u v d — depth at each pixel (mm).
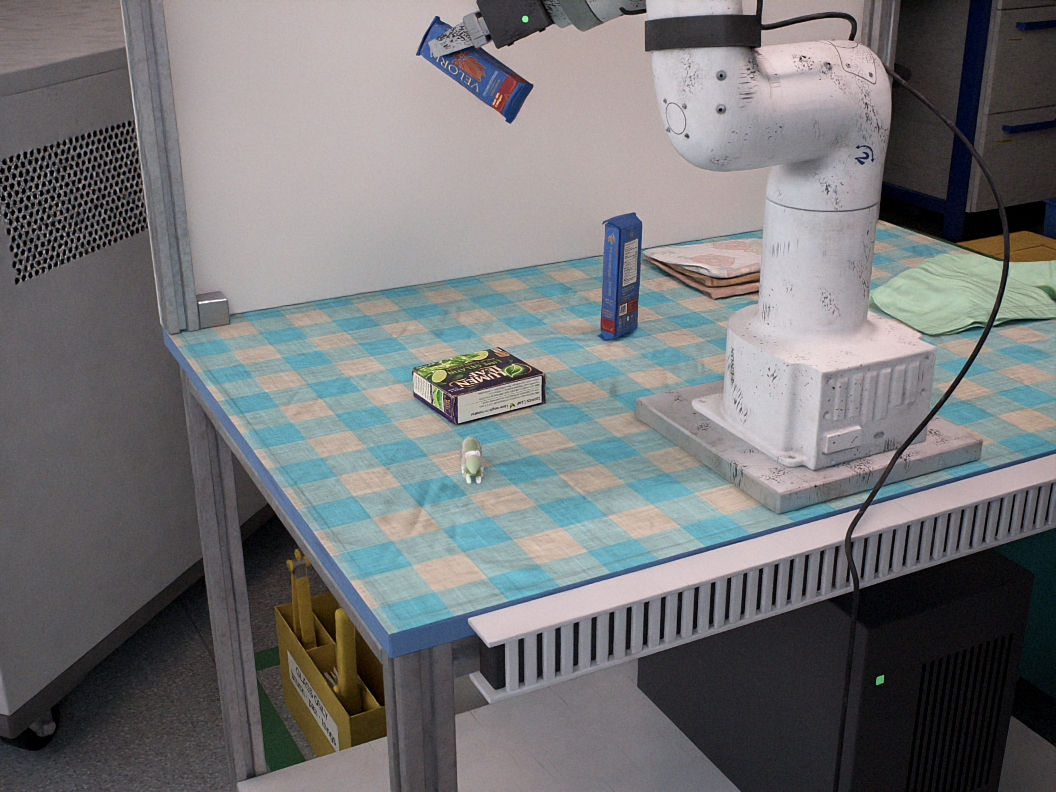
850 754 1212
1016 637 1259
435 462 974
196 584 2248
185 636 2100
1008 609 1237
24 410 1640
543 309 1291
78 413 1738
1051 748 1470
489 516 895
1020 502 943
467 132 1330
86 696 1953
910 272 1314
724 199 1508
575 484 939
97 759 1818
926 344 936
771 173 930
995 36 3819
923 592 1208
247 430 1029
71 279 1689
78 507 1764
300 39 1219
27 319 1623
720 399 1023
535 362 1160
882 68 890
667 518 891
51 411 1687
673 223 1487
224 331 1239
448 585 812
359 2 1232
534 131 1365
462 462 946
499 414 1055
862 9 1504
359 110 1269
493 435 1018
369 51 1253
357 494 927
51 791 1757
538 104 1356
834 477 908
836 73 860
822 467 921
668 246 1490
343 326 1250
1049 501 963
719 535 869
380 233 1325
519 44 1322
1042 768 1439
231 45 1192
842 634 1189
